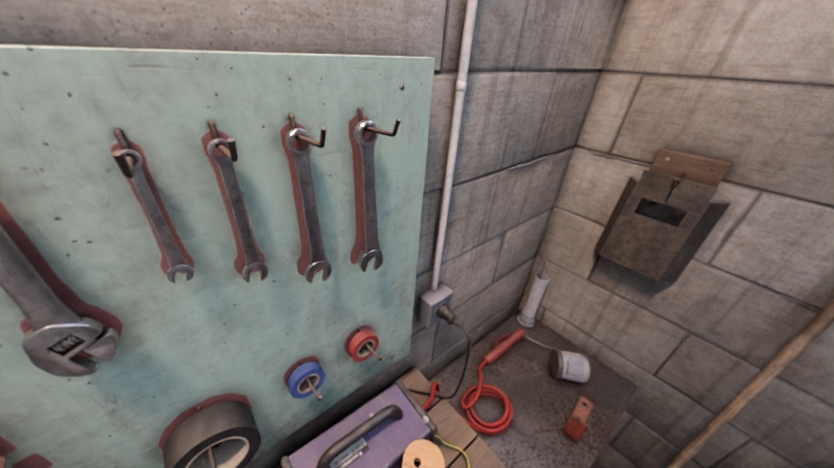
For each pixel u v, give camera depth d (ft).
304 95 1.090
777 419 2.540
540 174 2.873
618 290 3.220
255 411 1.666
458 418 2.545
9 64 0.669
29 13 0.724
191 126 0.923
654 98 2.517
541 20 1.905
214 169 1.013
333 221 1.424
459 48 1.592
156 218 0.924
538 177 2.875
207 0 0.907
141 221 0.950
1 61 0.661
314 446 1.793
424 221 2.054
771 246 2.263
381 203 1.568
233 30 0.976
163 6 0.856
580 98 2.694
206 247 1.110
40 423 1.023
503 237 3.003
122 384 1.139
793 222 2.145
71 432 1.100
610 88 2.729
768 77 2.032
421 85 1.395
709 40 2.184
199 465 1.431
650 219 2.626
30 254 0.824
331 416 2.431
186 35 0.912
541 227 3.506
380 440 1.833
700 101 2.315
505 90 1.986
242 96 0.972
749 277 2.408
